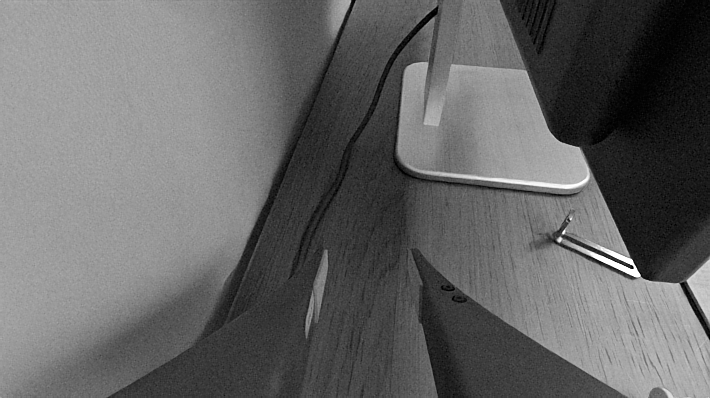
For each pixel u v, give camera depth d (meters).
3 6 0.102
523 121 0.392
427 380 0.221
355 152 0.370
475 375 0.080
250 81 0.279
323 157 0.365
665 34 0.137
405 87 0.439
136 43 0.155
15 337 0.117
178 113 0.191
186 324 0.225
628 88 0.150
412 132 0.376
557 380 0.078
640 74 0.146
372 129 0.398
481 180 0.332
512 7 0.258
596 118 0.160
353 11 0.638
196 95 0.206
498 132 0.378
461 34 0.574
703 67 0.123
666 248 0.136
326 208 0.317
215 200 0.244
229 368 0.084
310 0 0.422
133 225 0.167
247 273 0.272
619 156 0.169
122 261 0.162
